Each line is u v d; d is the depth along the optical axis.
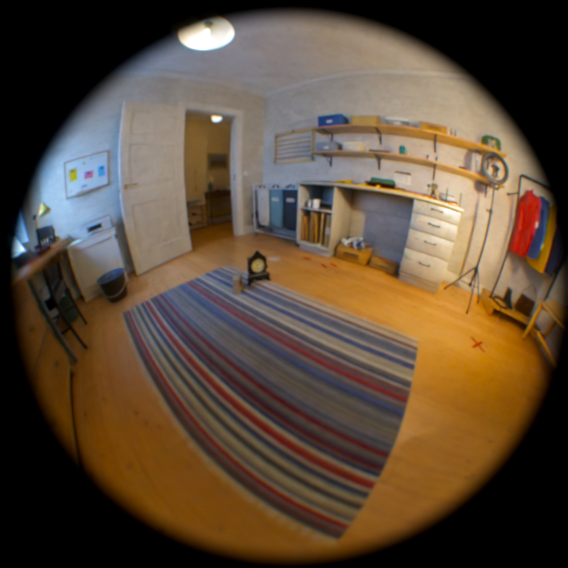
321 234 2.182
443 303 1.365
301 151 2.291
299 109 1.991
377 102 1.353
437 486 0.249
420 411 0.589
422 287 1.597
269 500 0.327
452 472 0.271
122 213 1.344
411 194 1.290
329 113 1.795
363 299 1.422
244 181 2.723
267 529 0.221
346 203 2.090
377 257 2.029
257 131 2.445
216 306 1.288
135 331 0.975
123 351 0.811
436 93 0.820
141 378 0.693
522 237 0.756
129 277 1.675
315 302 1.371
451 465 0.301
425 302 1.384
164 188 1.707
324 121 1.689
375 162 1.804
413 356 0.886
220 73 1.251
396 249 2.096
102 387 0.555
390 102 1.258
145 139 1.184
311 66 1.229
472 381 0.637
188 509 0.233
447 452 0.364
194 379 0.757
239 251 2.349
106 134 0.853
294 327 1.128
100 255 1.206
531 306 0.778
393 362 0.866
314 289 1.543
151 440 0.438
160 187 1.652
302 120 2.068
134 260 1.616
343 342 1.018
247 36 0.609
